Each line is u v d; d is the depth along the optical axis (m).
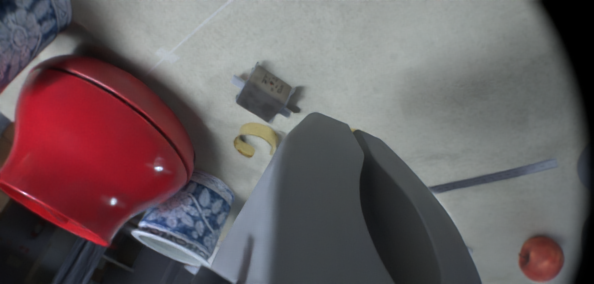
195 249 0.519
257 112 0.333
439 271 0.067
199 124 0.443
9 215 5.296
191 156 0.437
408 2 0.209
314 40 0.266
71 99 0.312
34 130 0.316
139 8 0.294
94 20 0.326
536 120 0.247
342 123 0.111
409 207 0.083
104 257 3.875
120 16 0.310
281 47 0.284
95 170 0.336
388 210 0.090
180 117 0.444
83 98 0.315
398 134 0.329
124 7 0.298
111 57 0.375
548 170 0.288
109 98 0.326
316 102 0.330
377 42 0.247
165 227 0.503
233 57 0.314
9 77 0.273
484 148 0.301
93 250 2.650
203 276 0.055
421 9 0.210
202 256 0.533
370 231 0.096
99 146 0.329
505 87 0.235
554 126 0.243
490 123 0.272
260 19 0.265
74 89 0.314
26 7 0.248
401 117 0.307
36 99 0.314
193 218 0.525
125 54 0.362
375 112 0.314
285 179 0.066
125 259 4.674
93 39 0.355
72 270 2.430
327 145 0.088
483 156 0.310
